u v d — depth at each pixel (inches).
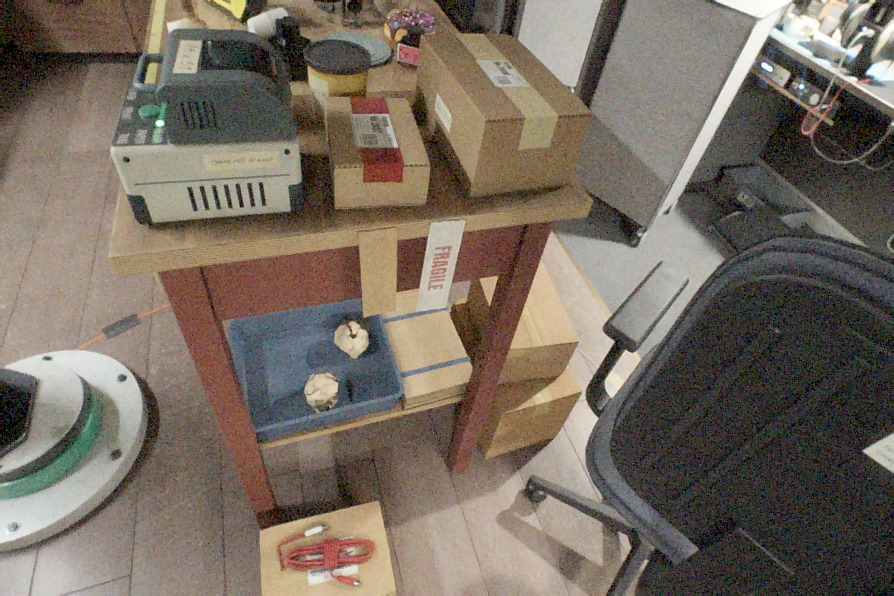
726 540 22.91
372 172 21.95
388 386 43.13
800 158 93.64
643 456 25.20
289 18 29.70
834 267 14.90
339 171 21.51
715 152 93.58
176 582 41.04
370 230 22.64
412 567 44.44
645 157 73.51
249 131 18.86
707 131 72.75
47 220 65.97
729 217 86.54
